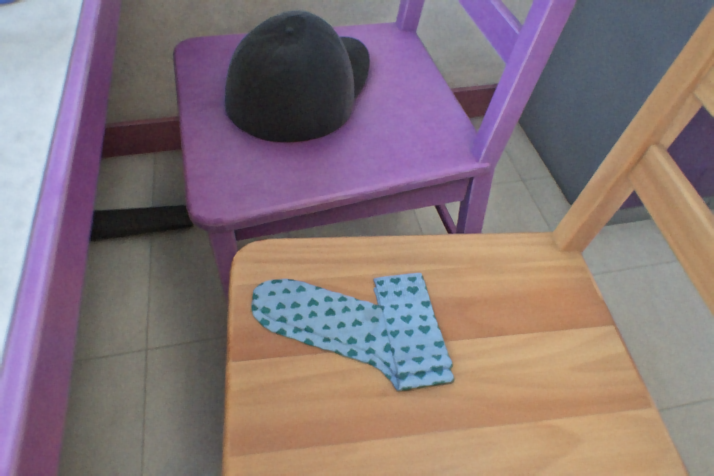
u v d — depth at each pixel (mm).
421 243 621
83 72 329
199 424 927
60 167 275
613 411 500
